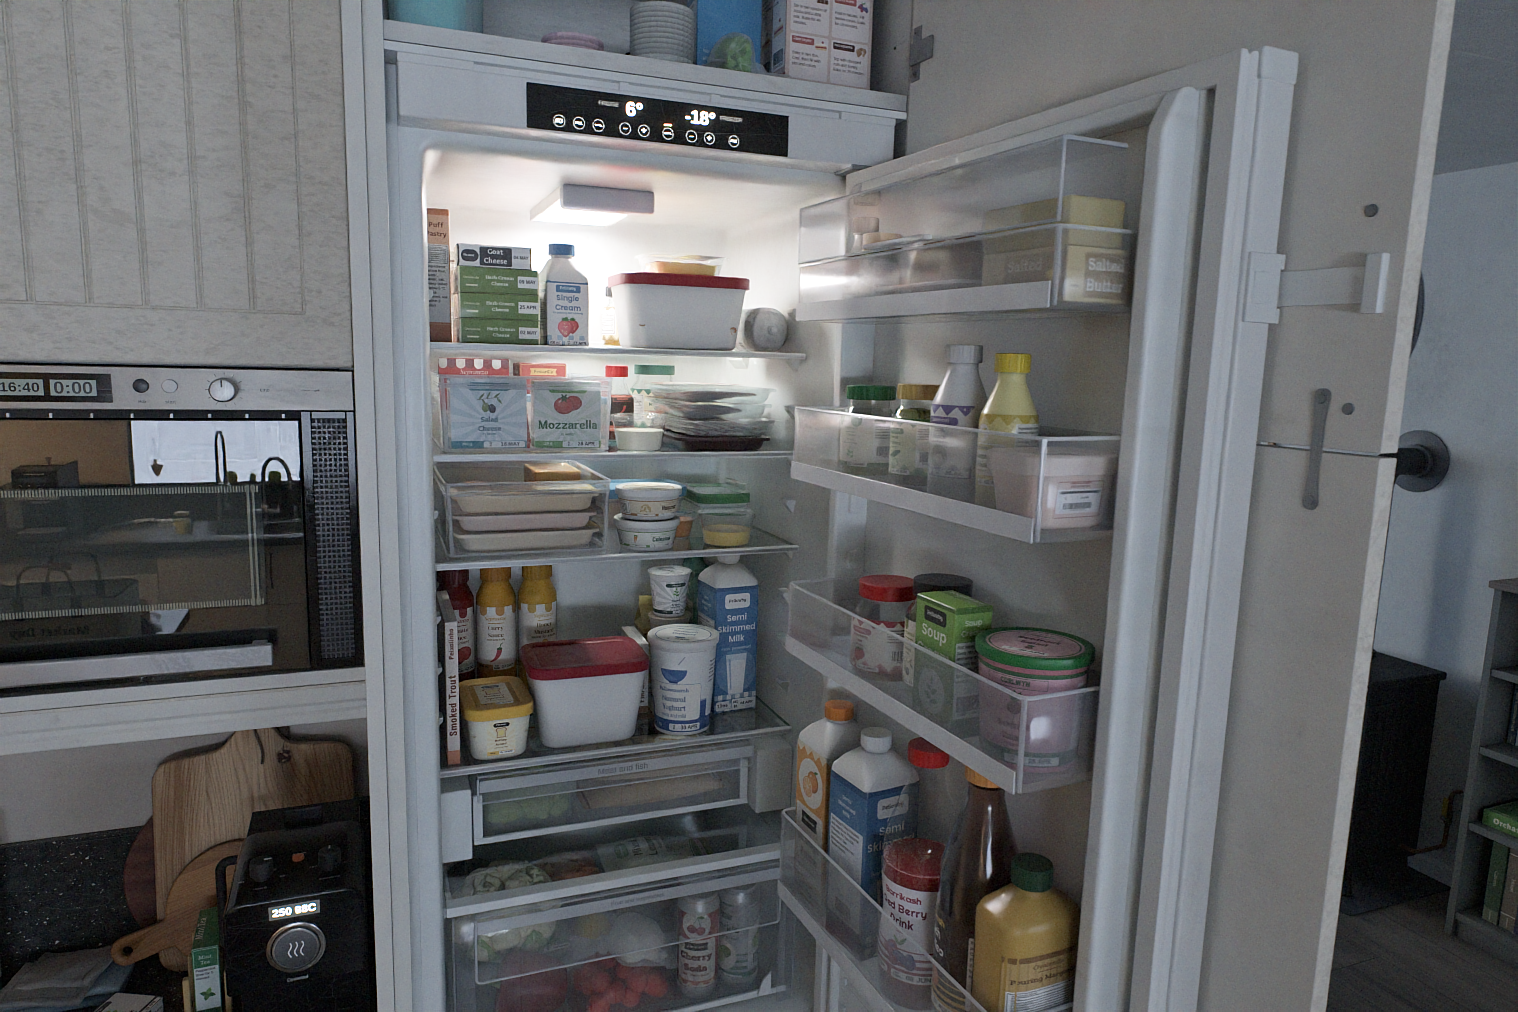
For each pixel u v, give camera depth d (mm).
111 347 1039
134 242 1032
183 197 1042
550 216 1374
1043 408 860
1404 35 607
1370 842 3445
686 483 1603
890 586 972
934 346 1007
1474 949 3152
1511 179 3281
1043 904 802
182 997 1378
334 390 1126
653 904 1435
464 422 1185
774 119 1067
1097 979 779
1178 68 696
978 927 817
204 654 1079
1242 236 675
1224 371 686
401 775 1020
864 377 1115
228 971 1080
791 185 1162
